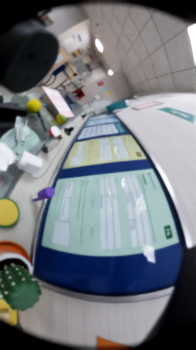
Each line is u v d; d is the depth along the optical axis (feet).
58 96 1.460
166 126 1.163
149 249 0.359
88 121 2.581
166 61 1.677
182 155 0.733
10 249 0.262
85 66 10.566
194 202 0.446
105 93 9.979
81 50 6.038
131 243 0.412
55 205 0.676
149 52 1.840
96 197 0.682
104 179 0.793
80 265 0.345
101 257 0.378
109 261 0.354
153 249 0.352
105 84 8.764
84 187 0.766
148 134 1.241
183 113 1.167
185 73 1.463
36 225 0.523
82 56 8.113
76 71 10.661
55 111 1.651
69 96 1.867
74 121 1.930
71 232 0.509
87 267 0.335
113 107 3.344
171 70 1.977
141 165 0.841
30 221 0.519
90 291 0.217
